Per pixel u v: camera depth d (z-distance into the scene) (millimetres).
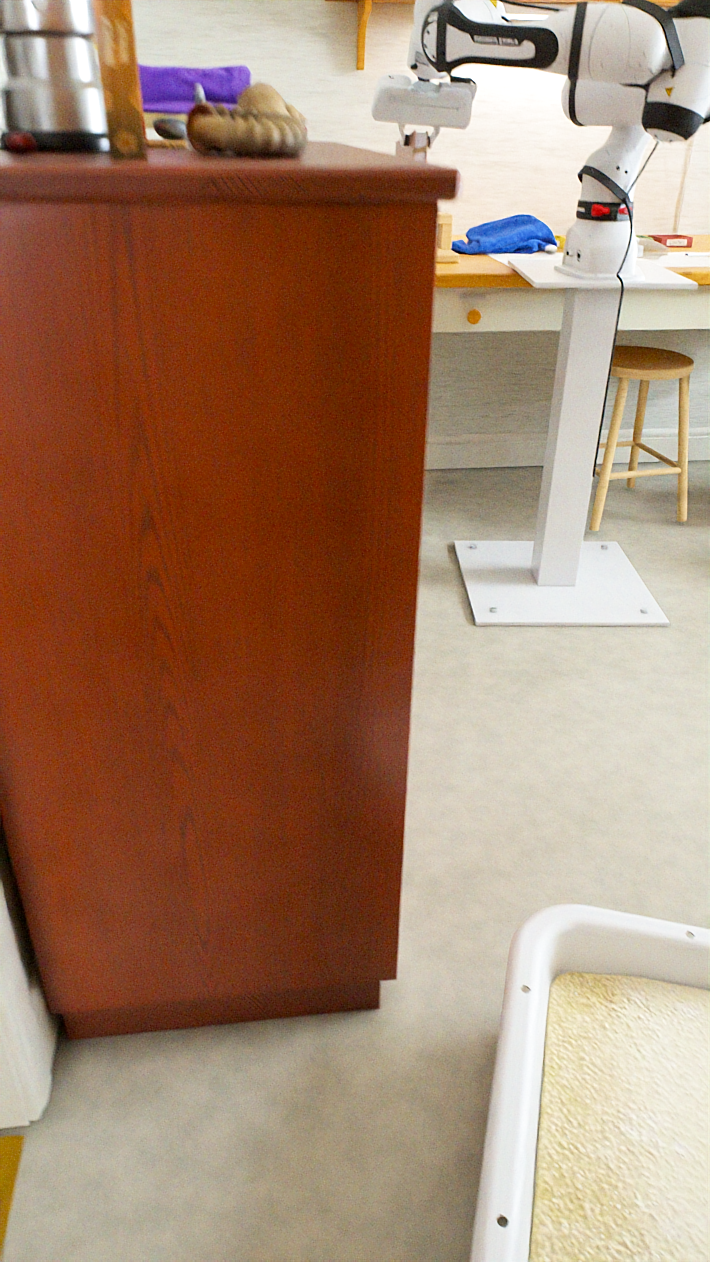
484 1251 825
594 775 1654
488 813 1559
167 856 1011
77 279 694
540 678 1940
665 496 2896
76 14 823
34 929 1042
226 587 847
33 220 670
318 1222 978
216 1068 1135
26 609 832
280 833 1015
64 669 870
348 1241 962
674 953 1145
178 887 1038
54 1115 1079
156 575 832
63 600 832
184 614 856
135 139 735
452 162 2623
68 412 745
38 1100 1068
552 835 1513
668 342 2985
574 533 2222
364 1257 948
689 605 2242
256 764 960
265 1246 957
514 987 1077
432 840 1499
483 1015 1207
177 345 729
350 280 721
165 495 793
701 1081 1027
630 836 1513
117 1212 984
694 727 1789
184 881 1034
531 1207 912
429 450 3055
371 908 1097
